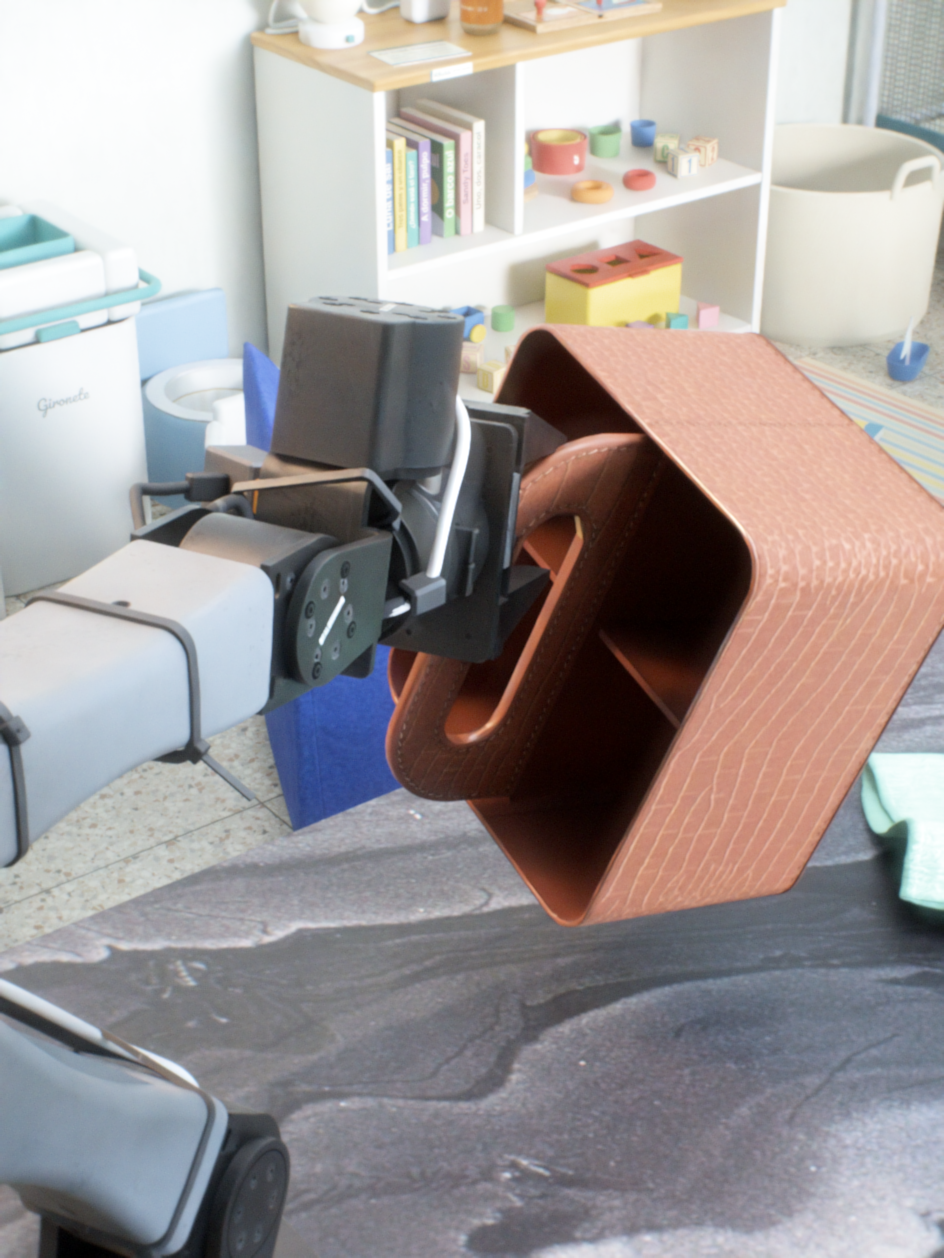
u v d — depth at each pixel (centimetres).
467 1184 103.4
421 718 105.9
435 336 80.4
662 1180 103.7
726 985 116.2
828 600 98.8
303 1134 106.4
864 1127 106.8
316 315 79.2
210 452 94.9
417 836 128.1
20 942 237.2
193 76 327.2
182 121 329.2
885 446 345.9
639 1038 112.5
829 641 101.0
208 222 339.3
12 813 60.8
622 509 103.3
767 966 117.6
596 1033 112.9
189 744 69.5
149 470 329.7
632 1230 100.9
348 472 78.6
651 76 377.2
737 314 378.1
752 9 344.8
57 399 295.3
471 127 329.0
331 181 323.9
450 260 329.0
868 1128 106.7
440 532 82.4
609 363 104.8
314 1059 111.1
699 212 378.0
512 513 91.8
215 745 271.3
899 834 124.3
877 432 347.2
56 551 305.2
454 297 373.7
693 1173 104.1
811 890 123.5
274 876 124.7
